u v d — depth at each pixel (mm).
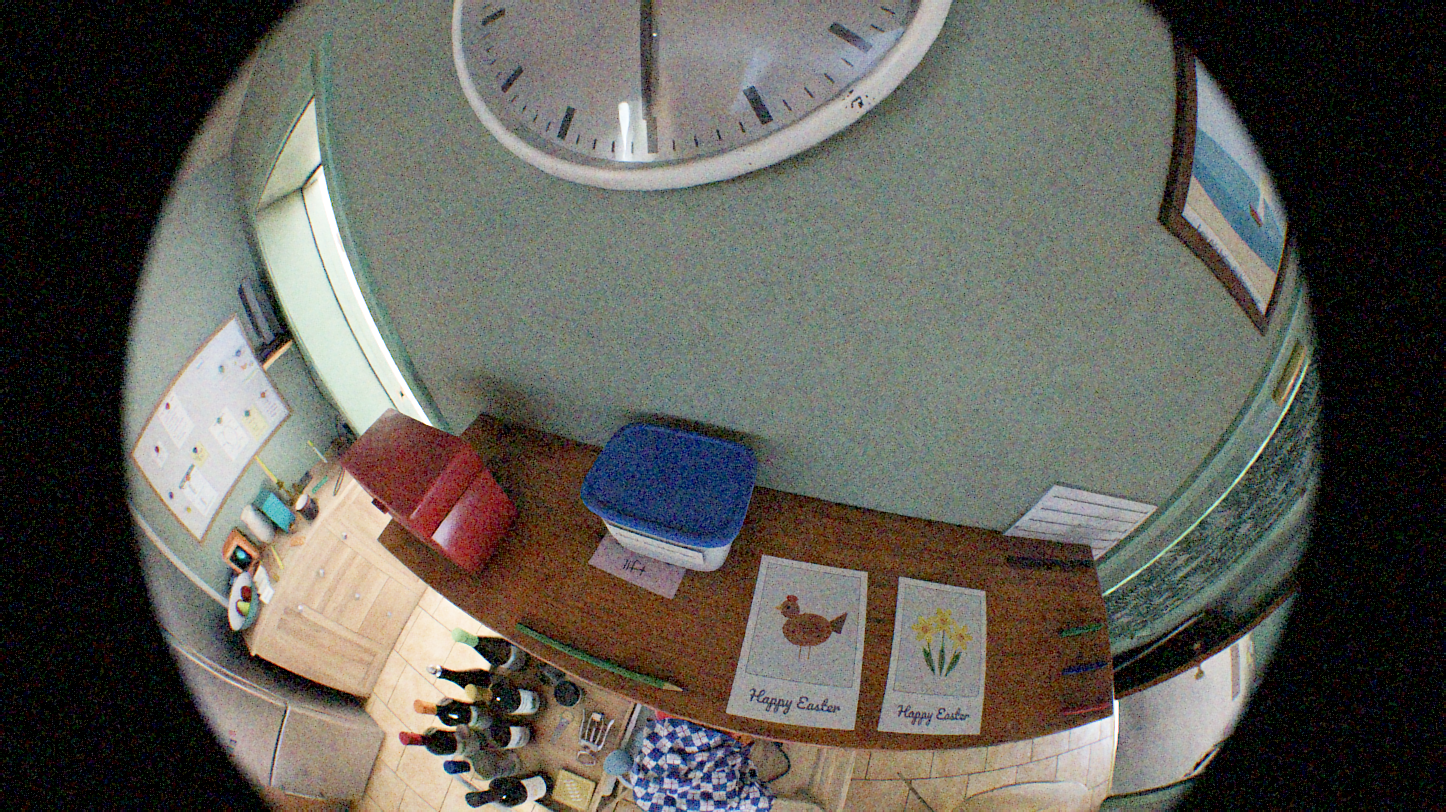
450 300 312
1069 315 160
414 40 100
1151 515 222
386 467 228
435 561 282
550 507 346
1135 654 695
